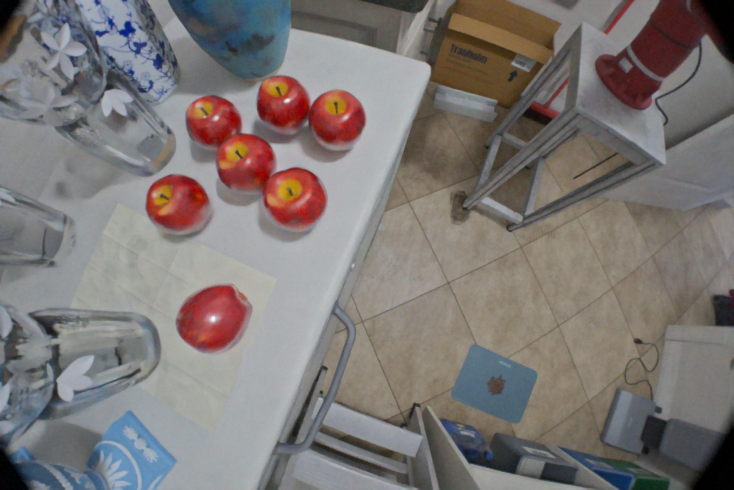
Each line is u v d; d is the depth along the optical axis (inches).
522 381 40.04
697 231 47.65
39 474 4.42
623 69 18.55
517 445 33.28
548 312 43.13
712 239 47.16
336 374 11.13
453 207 47.96
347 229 12.04
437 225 47.08
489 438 37.78
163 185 9.65
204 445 9.51
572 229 47.20
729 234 47.64
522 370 40.52
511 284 44.43
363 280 44.49
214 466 9.28
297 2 17.33
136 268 11.43
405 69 14.61
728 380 25.78
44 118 6.32
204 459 9.34
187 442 9.50
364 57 14.84
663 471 29.15
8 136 10.60
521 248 46.20
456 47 45.31
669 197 43.02
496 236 46.67
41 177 13.76
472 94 51.52
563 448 35.91
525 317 42.94
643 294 43.77
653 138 18.89
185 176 10.16
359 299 43.69
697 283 44.22
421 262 45.36
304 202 9.40
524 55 39.69
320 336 11.42
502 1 37.28
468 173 49.88
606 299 43.63
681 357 36.37
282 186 9.76
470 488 20.13
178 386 10.12
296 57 14.83
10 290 10.87
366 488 20.57
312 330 10.94
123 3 8.25
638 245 46.51
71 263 11.43
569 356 41.06
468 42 43.29
